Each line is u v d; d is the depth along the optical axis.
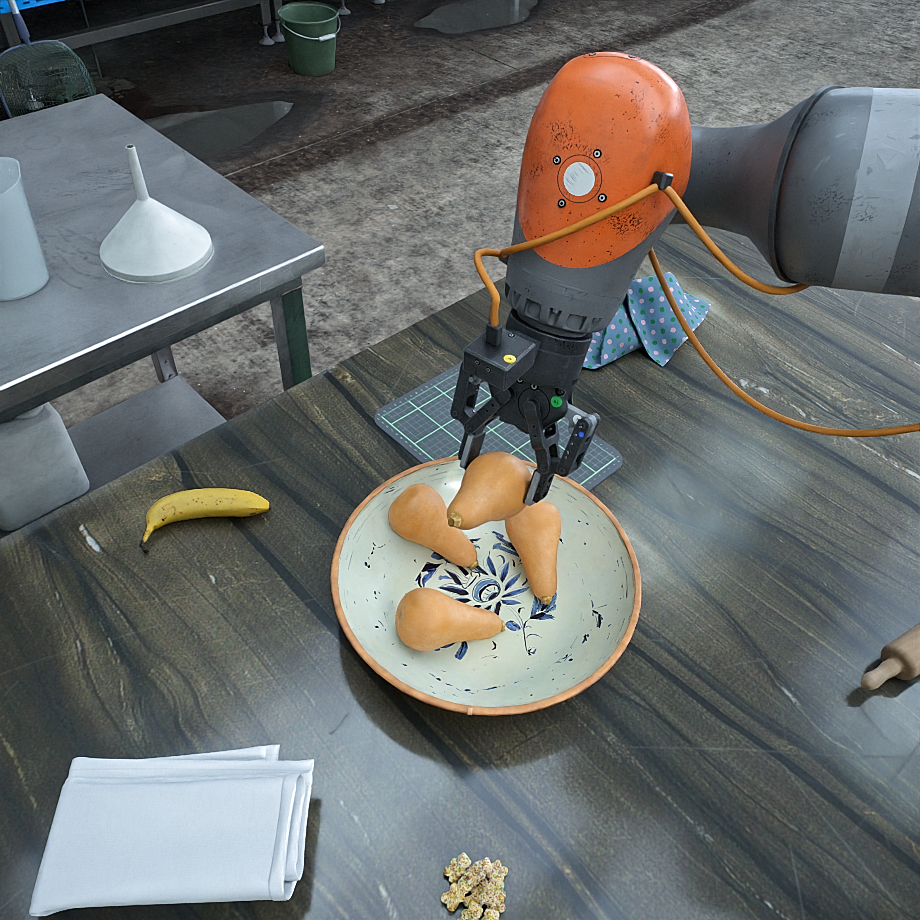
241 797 0.711
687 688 0.876
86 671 0.861
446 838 0.759
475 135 3.480
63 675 0.857
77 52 3.916
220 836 0.698
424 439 1.116
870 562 1.004
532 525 0.919
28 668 0.860
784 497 1.072
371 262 2.784
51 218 1.241
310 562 0.969
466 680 0.849
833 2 4.896
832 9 4.807
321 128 3.466
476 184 3.187
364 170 3.228
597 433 1.141
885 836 0.777
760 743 0.836
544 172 0.599
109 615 0.909
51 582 0.935
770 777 0.812
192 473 1.059
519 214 0.640
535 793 0.792
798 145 0.543
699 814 0.784
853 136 0.518
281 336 1.329
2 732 0.812
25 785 0.777
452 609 0.849
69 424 2.192
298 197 3.063
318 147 3.353
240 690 0.853
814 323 1.341
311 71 3.813
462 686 0.839
